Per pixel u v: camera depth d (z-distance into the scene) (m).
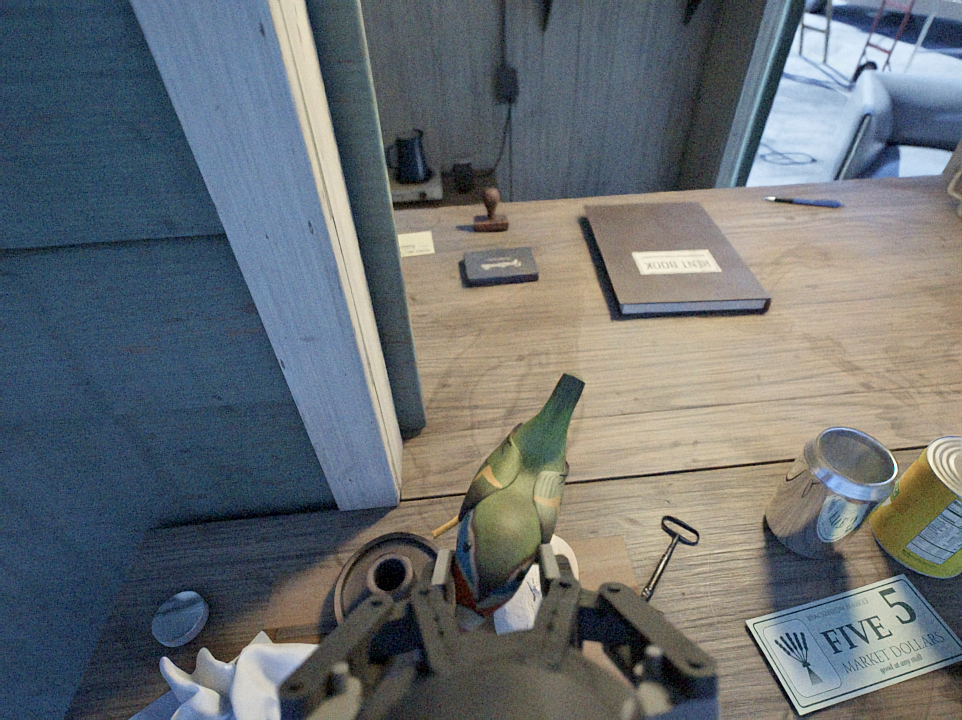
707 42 2.013
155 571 0.466
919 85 2.244
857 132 1.975
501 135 2.174
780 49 1.772
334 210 0.326
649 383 0.626
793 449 0.547
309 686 0.155
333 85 0.336
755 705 0.378
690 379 0.629
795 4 1.684
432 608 0.185
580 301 0.753
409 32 1.890
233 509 0.500
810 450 0.419
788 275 0.791
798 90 4.532
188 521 0.520
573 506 0.504
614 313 0.730
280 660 0.379
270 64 0.245
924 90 2.232
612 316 0.725
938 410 0.582
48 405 0.388
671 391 0.615
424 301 0.763
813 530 0.430
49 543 0.519
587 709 0.113
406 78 1.992
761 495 0.508
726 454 0.544
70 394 0.384
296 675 0.158
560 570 0.228
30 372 0.368
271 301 0.334
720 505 0.501
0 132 0.265
